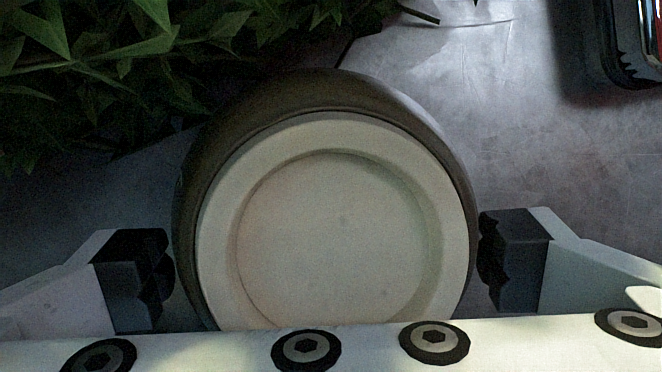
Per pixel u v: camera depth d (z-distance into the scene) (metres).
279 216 0.086
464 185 0.091
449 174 0.088
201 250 0.080
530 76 0.171
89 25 0.094
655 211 0.181
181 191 0.093
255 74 0.155
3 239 0.163
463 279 0.084
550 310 0.091
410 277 0.090
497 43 0.169
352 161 0.086
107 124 0.156
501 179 0.175
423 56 0.168
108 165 0.163
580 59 0.172
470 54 0.169
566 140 0.175
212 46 0.129
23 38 0.064
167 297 0.106
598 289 0.081
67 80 0.097
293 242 0.087
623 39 0.149
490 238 0.099
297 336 0.054
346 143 0.080
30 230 0.163
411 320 0.086
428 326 0.055
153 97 0.155
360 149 0.080
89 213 0.164
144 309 0.094
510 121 0.173
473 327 0.055
